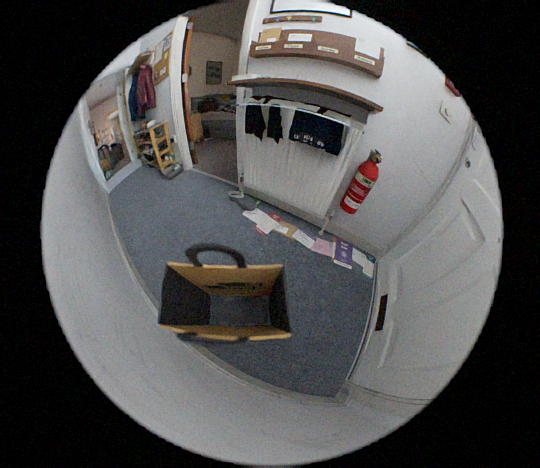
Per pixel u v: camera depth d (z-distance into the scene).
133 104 0.526
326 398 0.284
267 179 0.817
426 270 0.328
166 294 0.267
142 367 0.092
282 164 0.699
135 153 1.635
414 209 0.488
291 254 0.831
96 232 0.293
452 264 0.172
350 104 0.363
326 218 0.908
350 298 0.680
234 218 0.953
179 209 0.954
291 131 0.501
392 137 0.355
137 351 0.126
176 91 0.577
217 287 0.492
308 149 0.566
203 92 1.605
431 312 0.196
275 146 0.631
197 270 0.332
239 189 1.137
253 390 0.285
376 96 0.261
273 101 0.447
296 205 0.853
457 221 0.174
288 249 0.850
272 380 0.390
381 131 0.371
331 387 0.344
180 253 0.740
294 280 0.733
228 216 0.958
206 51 0.745
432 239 0.343
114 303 0.184
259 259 0.790
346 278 0.759
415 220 0.504
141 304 0.360
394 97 0.206
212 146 1.807
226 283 0.436
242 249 0.816
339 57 0.171
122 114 0.741
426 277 0.313
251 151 0.721
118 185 1.151
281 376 0.407
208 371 0.286
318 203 0.765
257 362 0.450
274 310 0.474
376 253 0.845
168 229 0.830
